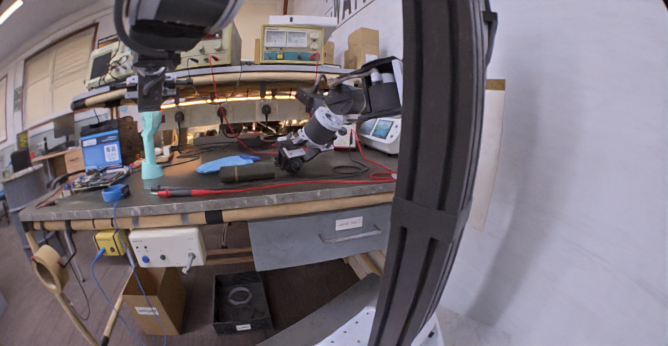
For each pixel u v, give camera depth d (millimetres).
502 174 431
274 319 906
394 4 690
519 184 387
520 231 384
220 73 603
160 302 638
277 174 505
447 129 156
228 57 569
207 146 914
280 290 1100
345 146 759
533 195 353
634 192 129
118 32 85
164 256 332
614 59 123
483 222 487
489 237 470
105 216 280
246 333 805
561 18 198
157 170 462
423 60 163
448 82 145
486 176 474
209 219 363
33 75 956
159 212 324
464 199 173
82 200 291
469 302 516
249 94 2522
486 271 472
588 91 200
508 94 383
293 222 436
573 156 257
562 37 215
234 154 723
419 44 160
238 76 607
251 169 428
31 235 189
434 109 159
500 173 436
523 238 376
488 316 443
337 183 453
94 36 1455
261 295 1039
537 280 326
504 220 428
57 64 1251
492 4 341
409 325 225
